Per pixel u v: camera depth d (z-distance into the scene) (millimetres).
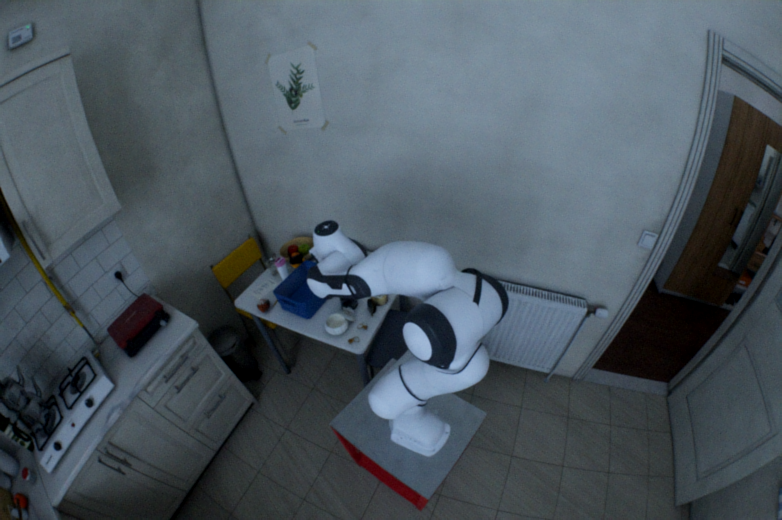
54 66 367
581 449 1280
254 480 1327
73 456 559
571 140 878
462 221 1325
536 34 683
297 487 1310
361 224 1595
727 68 768
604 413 1413
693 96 498
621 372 1603
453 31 796
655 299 2061
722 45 282
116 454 751
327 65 1061
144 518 818
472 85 913
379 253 574
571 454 1274
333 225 763
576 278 1230
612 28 531
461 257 1459
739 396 642
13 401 408
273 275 1571
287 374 1914
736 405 643
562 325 1326
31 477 384
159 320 1023
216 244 1718
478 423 922
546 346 1458
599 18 531
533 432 1435
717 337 980
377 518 1170
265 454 1461
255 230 2025
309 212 1699
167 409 1035
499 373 1787
